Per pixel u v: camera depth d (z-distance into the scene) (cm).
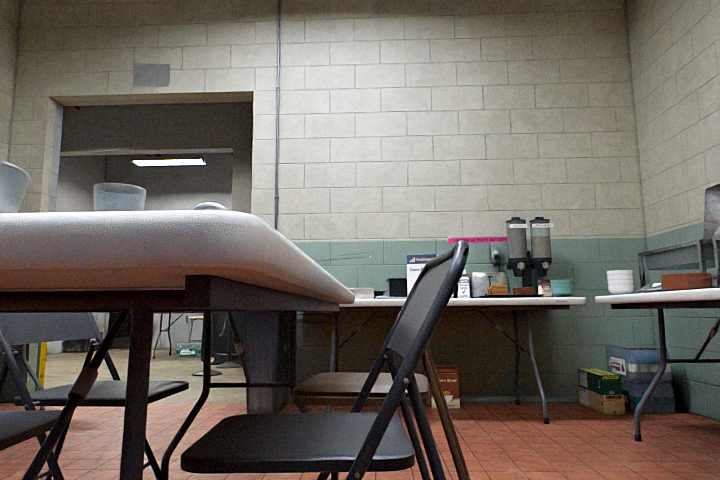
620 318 378.7
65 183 916.2
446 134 403.3
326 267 393.0
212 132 738.3
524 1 415.7
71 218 39.0
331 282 102.4
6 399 389.6
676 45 343.5
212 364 664.0
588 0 413.5
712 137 308.2
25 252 38.8
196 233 38.3
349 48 416.5
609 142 397.0
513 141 400.3
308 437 92.5
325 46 417.7
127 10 429.5
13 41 424.2
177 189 1040.9
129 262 38.9
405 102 408.3
